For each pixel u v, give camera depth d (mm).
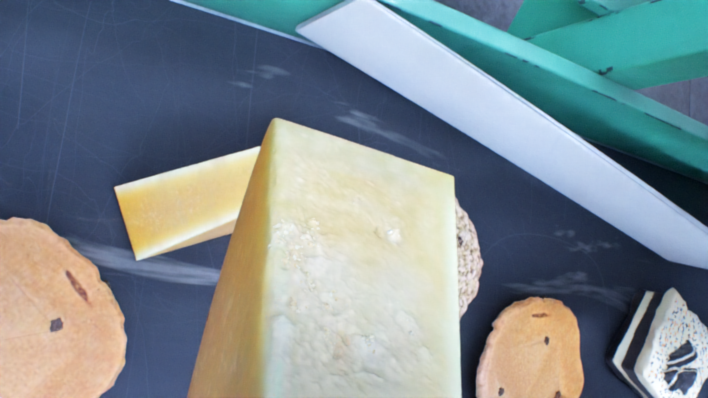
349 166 130
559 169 454
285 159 124
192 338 350
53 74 317
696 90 2242
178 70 352
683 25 386
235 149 368
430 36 374
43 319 291
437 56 359
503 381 439
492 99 387
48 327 293
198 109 357
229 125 366
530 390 454
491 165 470
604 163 425
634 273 555
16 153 307
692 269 604
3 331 282
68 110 321
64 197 319
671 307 515
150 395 337
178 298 347
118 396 328
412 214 130
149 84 343
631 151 560
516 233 480
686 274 598
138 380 334
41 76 314
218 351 126
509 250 476
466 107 407
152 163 343
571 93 438
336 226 119
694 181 611
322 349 101
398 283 117
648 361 497
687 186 604
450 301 120
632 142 533
